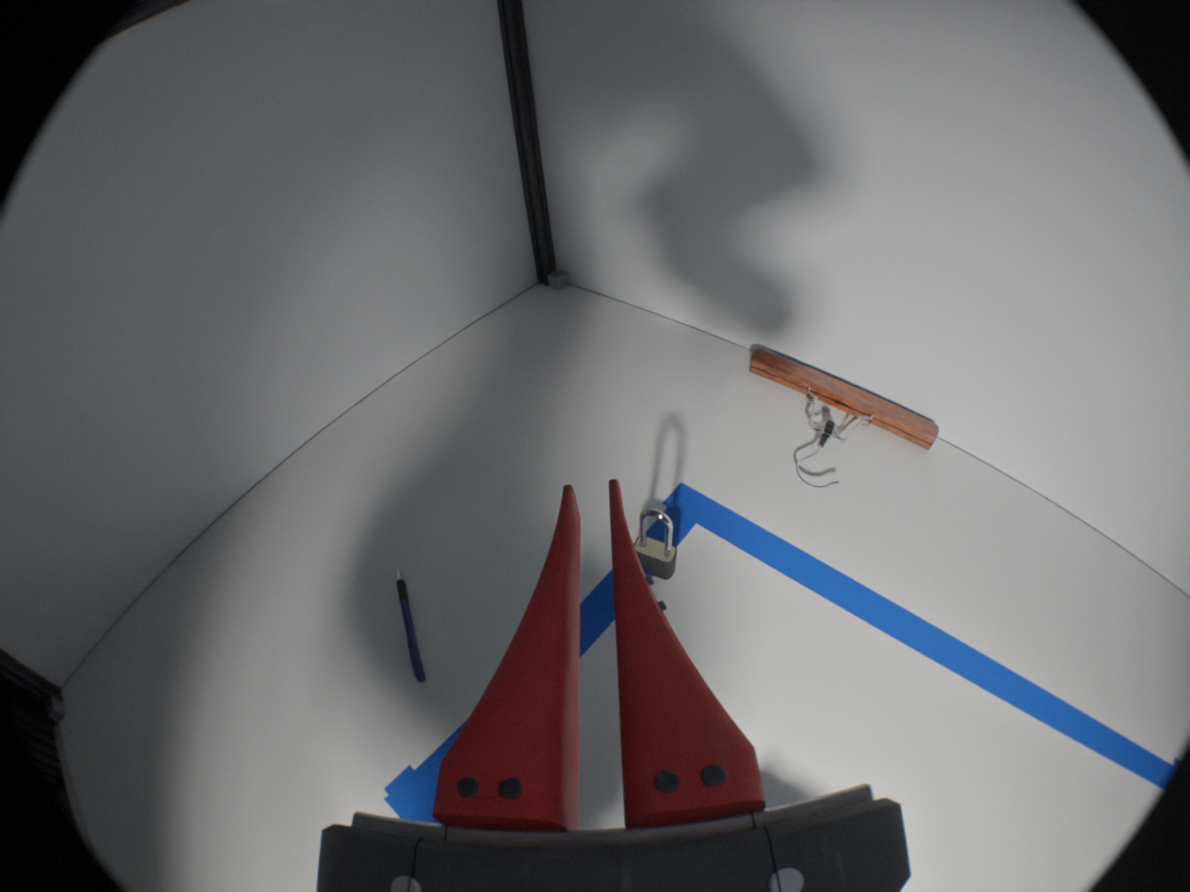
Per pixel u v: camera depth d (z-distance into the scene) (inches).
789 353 27.89
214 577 20.44
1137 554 15.96
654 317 32.82
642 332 31.65
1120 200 9.60
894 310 21.47
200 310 18.05
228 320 19.66
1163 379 11.53
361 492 23.98
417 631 18.65
